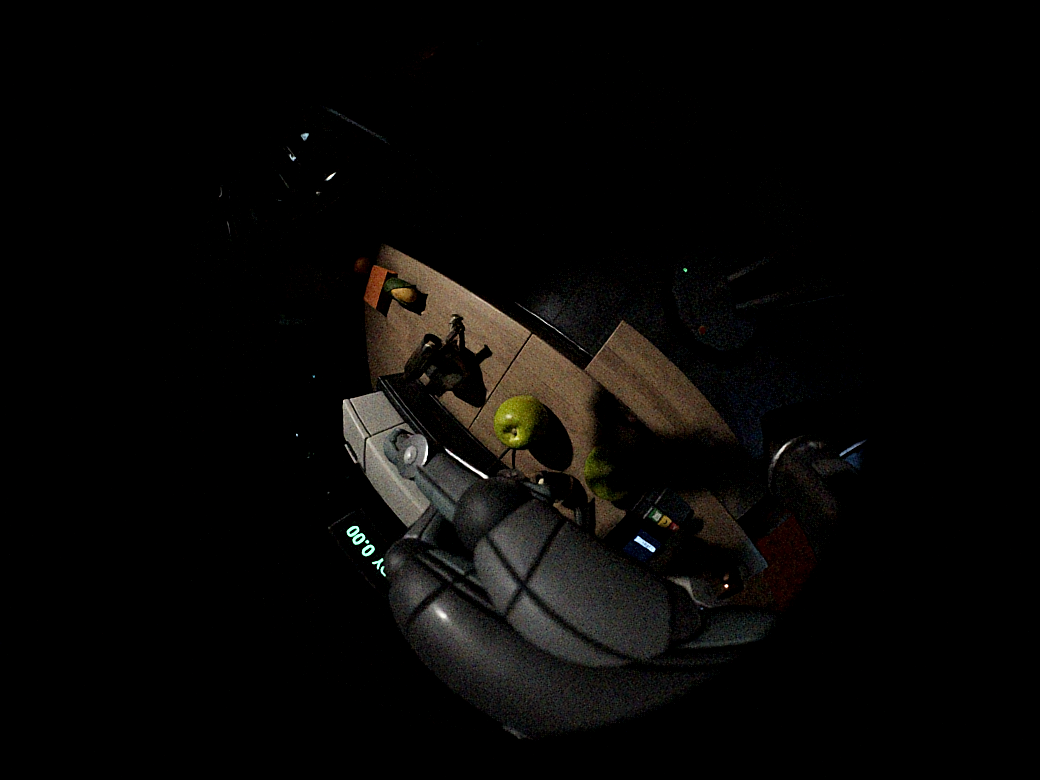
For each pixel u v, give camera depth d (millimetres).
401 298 377
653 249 801
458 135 1007
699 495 235
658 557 283
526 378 343
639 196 714
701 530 232
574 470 339
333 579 629
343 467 1272
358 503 1394
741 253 504
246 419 871
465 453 364
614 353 457
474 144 996
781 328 459
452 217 983
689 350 848
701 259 533
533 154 869
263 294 664
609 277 967
